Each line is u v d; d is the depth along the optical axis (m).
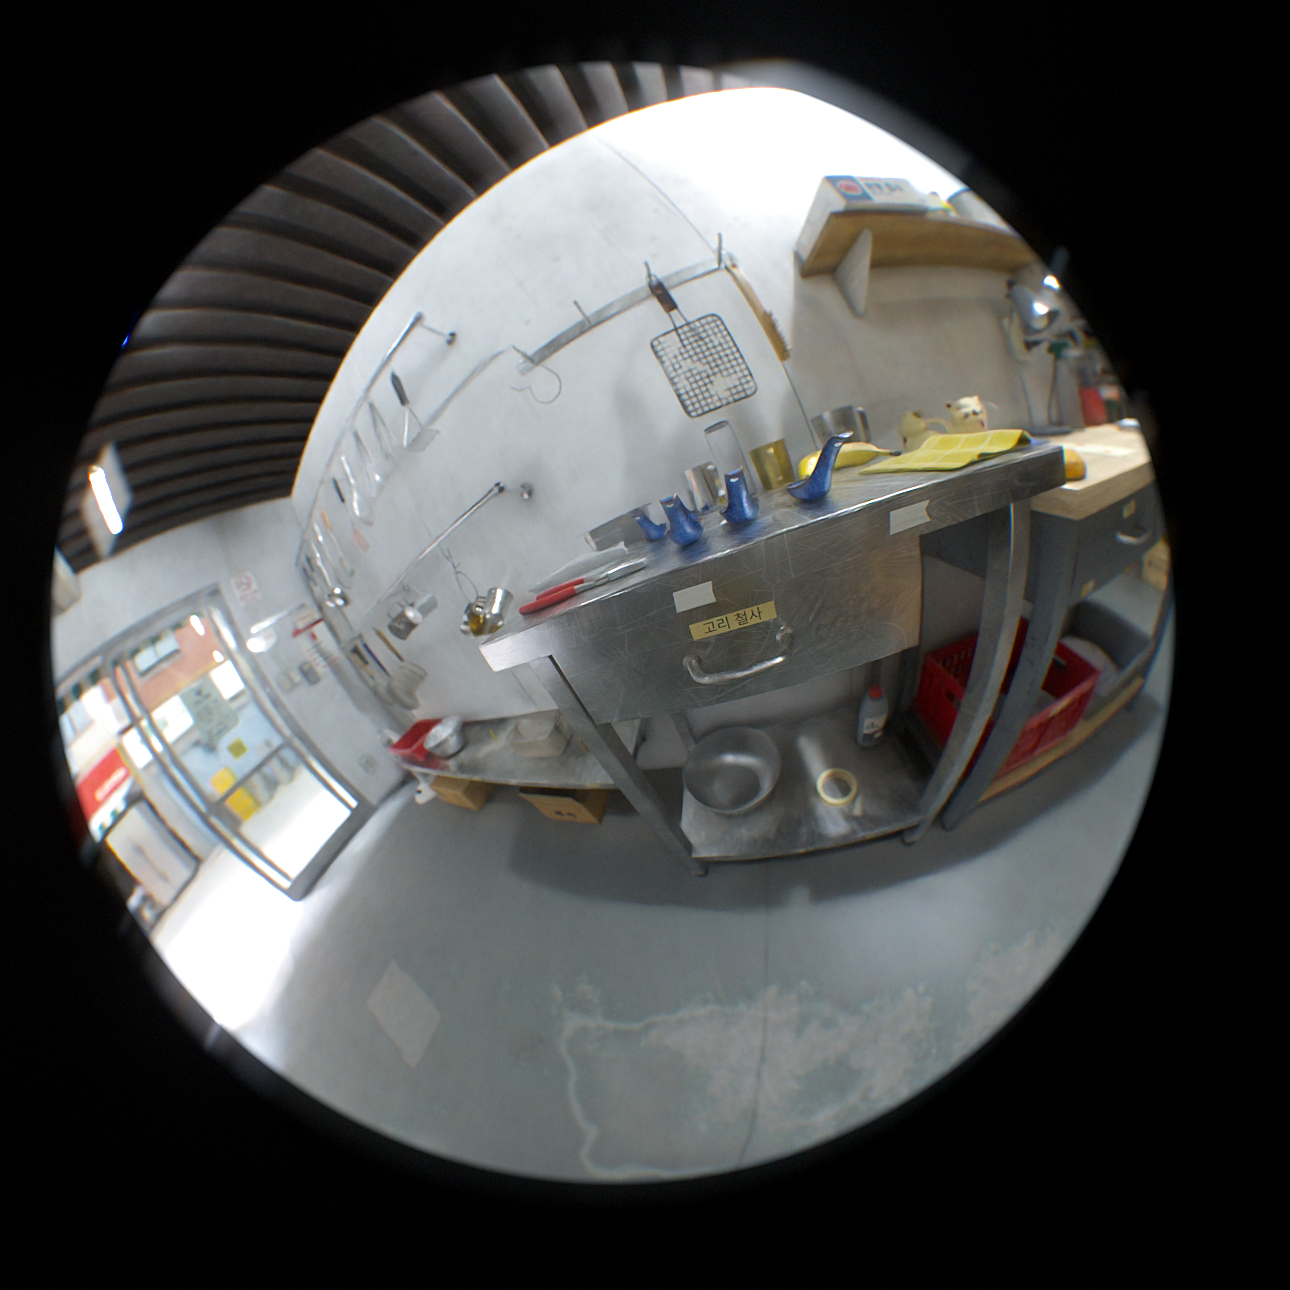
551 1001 0.356
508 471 0.658
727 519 0.258
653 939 0.478
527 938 0.557
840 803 0.444
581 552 0.718
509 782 0.809
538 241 0.322
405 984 0.372
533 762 0.837
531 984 0.408
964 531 0.249
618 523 0.531
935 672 0.438
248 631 1.040
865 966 0.197
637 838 0.809
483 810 1.211
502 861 0.883
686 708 0.310
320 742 1.348
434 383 0.568
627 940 0.495
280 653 1.243
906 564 0.173
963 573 0.423
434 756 1.150
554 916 0.618
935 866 0.272
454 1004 0.332
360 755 1.595
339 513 0.905
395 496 0.784
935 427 0.316
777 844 0.460
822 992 0.198
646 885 0.639
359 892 0.793
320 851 1.016
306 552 1.537
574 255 0.341
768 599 0.229
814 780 0.544
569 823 0.976
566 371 0.506
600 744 0.383
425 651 1.125
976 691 0.197
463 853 0.969
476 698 1.167
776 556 0.185
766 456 0.407
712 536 0.263
